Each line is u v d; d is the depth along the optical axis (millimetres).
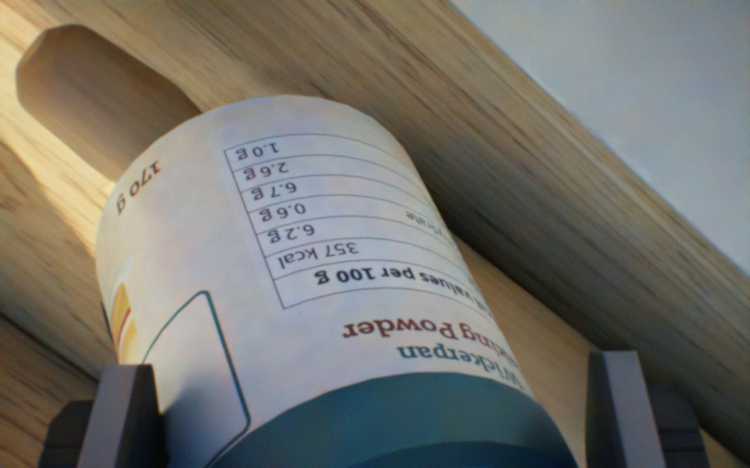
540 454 213
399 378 214
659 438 211
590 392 225
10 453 467
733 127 308
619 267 381
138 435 214
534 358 368
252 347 224
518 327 368
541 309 381
